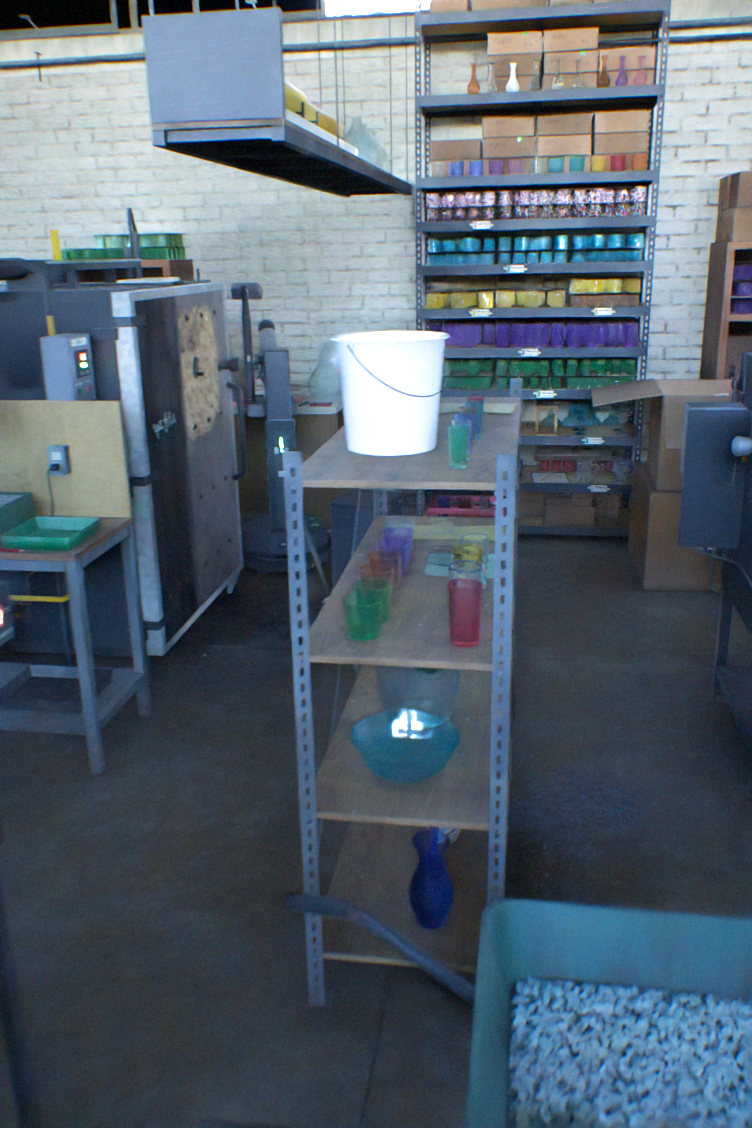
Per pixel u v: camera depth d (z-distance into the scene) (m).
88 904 2.824
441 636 2.220
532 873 2.918
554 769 3.498
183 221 6.477
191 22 2.693
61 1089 2.197
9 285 4.152
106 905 2.818
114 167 6.440
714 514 3.583
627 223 5.487
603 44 5.677
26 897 2.861
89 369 3.784
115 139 6.382
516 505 3.168
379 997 2.447
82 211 6.566
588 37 5.392
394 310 6.427
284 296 6.519
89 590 4.175
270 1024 2.369
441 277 6.311
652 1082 1.615
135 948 2.640
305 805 2.249
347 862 2.727
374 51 5.957
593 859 2.979
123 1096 2.175
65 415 3.634
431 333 2.317
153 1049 2.302
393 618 2.336
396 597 2.477
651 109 5.760
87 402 3.604
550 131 5.572
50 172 6.520
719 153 5.825
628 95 5.288
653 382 5.425
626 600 5.150
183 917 2.759
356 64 6.002
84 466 3.686
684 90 5.756
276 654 4.557
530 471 6.372
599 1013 1.766
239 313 6.600
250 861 3.007
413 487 1.975
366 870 2.690
